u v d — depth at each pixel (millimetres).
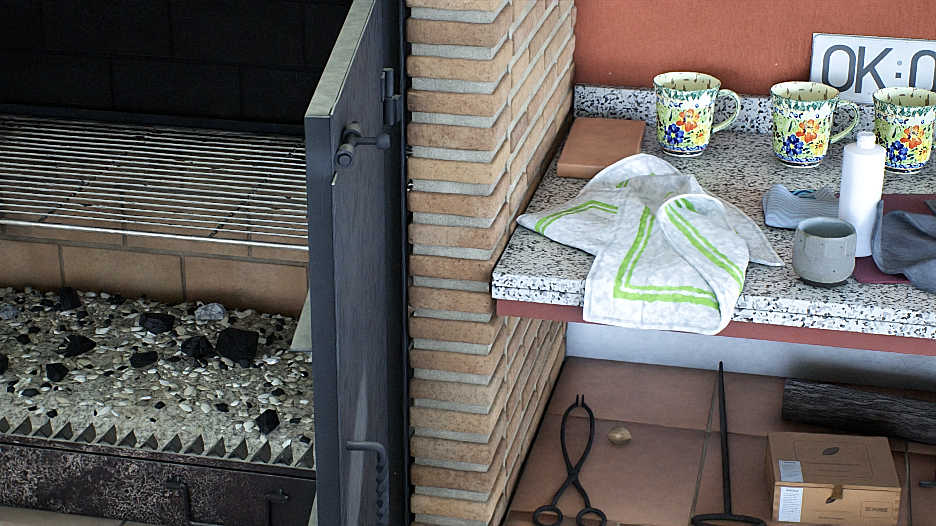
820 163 2569
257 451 2464
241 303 2908
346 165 1597
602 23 2714
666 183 2392
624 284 2136
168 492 2494
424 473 2327
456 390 2269
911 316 2074
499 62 2114
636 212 2271
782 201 2348
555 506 2470
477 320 2231
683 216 2256
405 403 2290
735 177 2509
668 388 2821
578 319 2183
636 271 2152
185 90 2781
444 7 2074
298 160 2608
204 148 2813
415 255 2210
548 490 2512
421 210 2181
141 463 2485
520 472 2586
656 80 2590
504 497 2435
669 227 2232
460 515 2341
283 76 2735
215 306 2807
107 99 2817
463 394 2269
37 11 2784
